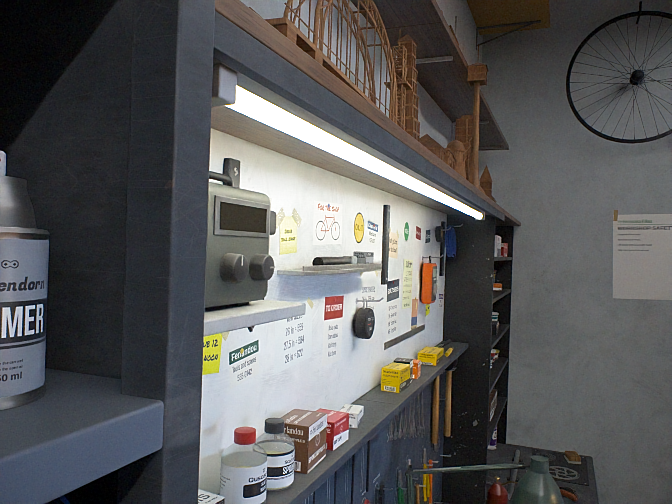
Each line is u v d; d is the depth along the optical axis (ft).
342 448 3.315
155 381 0.918
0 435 0.726
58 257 1.118
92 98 1.090
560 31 9.733
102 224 1.077
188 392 0.960
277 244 3.115
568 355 9.634
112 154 1.070
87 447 0.767
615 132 9.399
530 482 4.573
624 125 9.350
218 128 2.510
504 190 10.054
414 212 5.899
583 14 9.600
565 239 9.670
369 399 4.427
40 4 1.143
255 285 2.117
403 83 3.851
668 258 9.091
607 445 9.397
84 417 0.812
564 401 9.651
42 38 1.140
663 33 9.152
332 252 3.856
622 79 9.368
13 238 0.842
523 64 9.954
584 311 9.548
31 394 0.878
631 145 9.309
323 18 2.236
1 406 0.834
